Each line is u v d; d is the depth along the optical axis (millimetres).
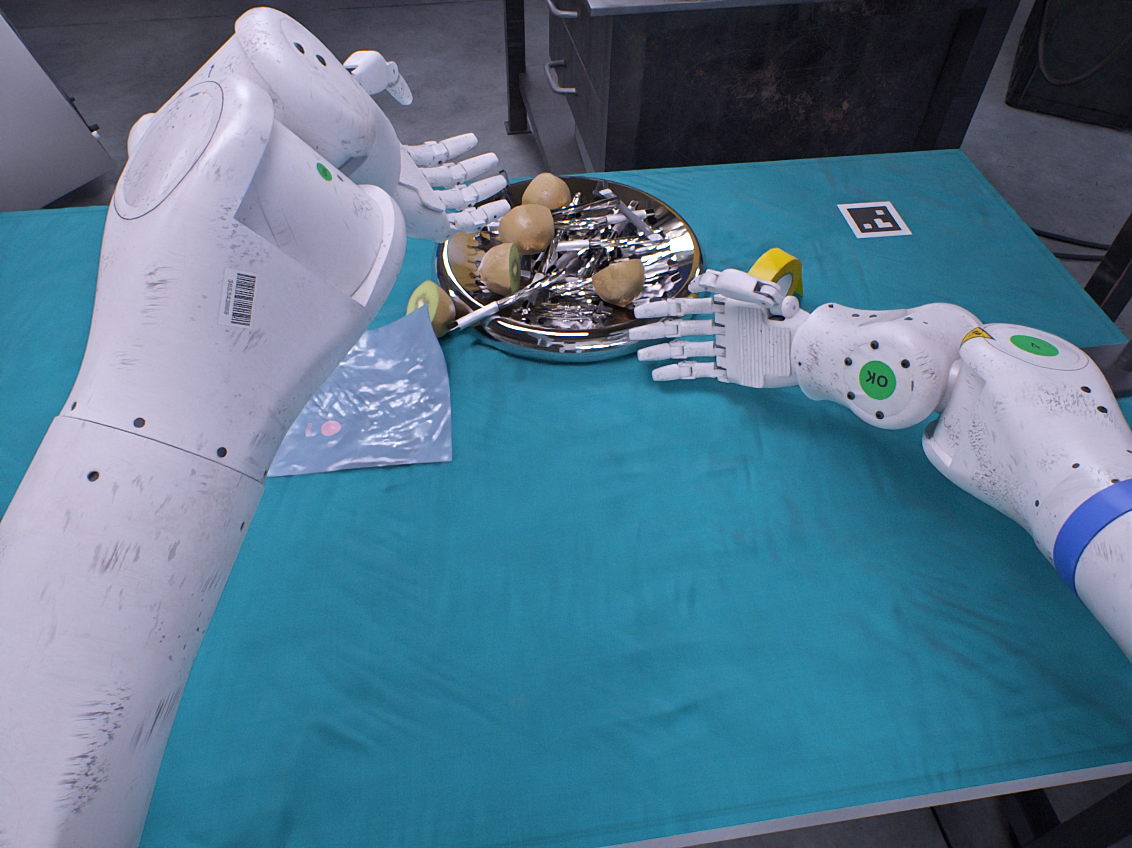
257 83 356
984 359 521
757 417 753
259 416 317
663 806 526
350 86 401
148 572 282
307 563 641
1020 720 568
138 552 280
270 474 696
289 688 574
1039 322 849
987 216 975
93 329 310
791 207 980
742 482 702
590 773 539
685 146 1341
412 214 509
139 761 282
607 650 597
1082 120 2578
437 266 849
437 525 667
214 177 297
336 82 385
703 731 559
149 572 282
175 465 290
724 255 915
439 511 676
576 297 846
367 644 597
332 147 380
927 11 1190
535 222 824
